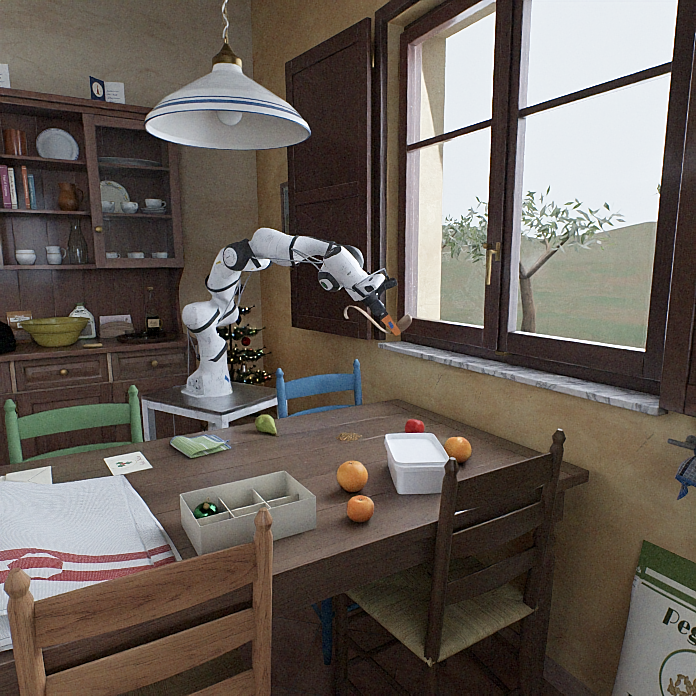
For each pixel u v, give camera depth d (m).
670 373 1.159
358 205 2.190
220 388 2.138
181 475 1.384
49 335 2.574
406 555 1.189
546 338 1.582
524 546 1.695
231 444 1.618
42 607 0.692
